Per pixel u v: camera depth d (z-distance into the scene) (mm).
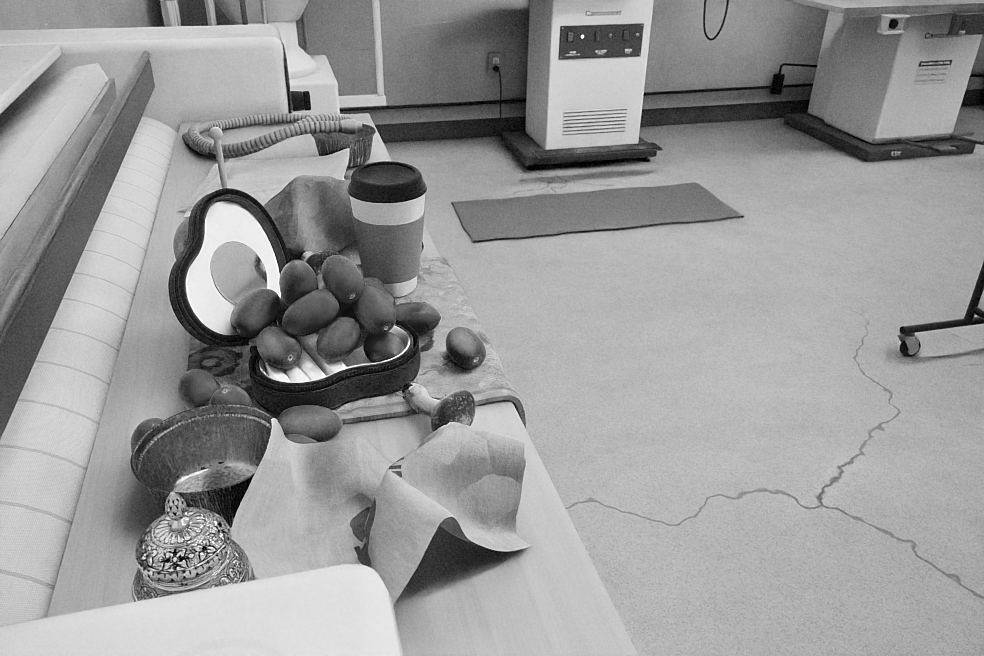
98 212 721
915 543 1771
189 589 337
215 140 787
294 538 442
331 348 552
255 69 1200
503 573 435
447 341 605
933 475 1973
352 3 3997
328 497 470
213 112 1214
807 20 4650
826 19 4677
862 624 1577
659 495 1896
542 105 3971
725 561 1716
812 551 1745
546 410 2193
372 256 679
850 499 1893
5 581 412
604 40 3802
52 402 542
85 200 680
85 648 252
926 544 1768
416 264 697
